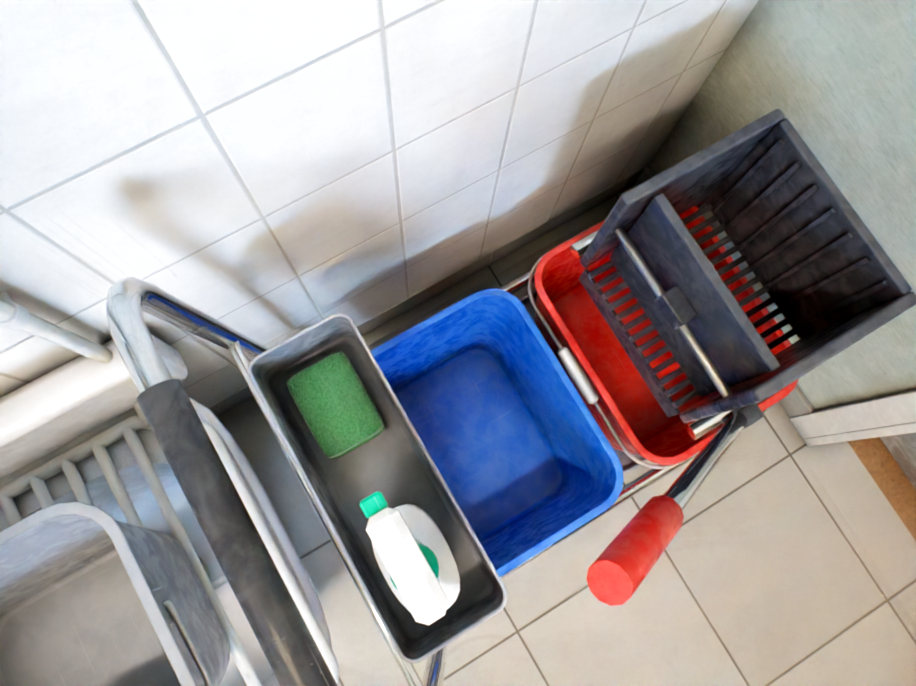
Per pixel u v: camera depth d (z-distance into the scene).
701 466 0.602
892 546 1.327
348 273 1.011
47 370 0.771
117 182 0.546
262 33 0.486
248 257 0.788
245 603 0.430
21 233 0.539
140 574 0.610
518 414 1.230
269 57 0.511
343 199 0.786
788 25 0.900
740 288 0.925
